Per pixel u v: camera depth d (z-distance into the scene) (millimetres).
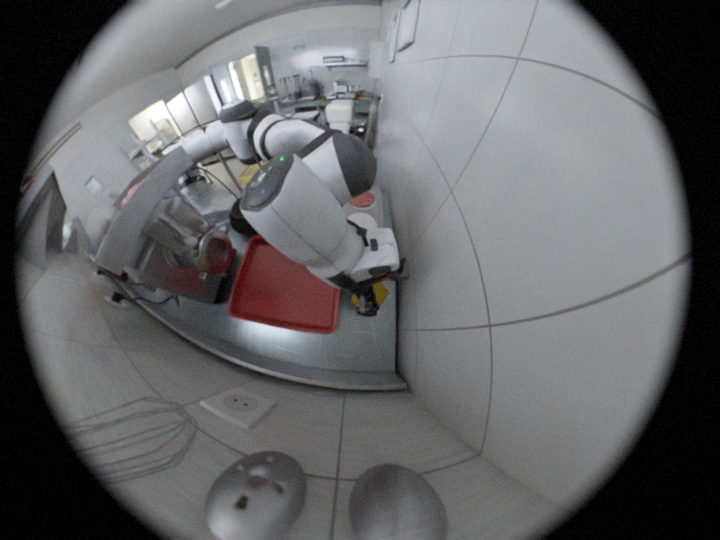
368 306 267
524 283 81
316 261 157
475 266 149
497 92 67
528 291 76
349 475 55
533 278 73
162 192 121
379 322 392
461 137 154
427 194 289
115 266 57
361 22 747
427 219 290
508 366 76
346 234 168
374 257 194
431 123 234
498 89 64
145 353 98
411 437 107
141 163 916
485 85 77
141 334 135
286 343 358
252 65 2658
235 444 59
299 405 177
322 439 105
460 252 181
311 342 364
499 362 87
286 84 1723
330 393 242
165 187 124
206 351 267
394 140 584
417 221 345
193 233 227
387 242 203
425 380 209
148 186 94
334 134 194
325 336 373
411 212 389
